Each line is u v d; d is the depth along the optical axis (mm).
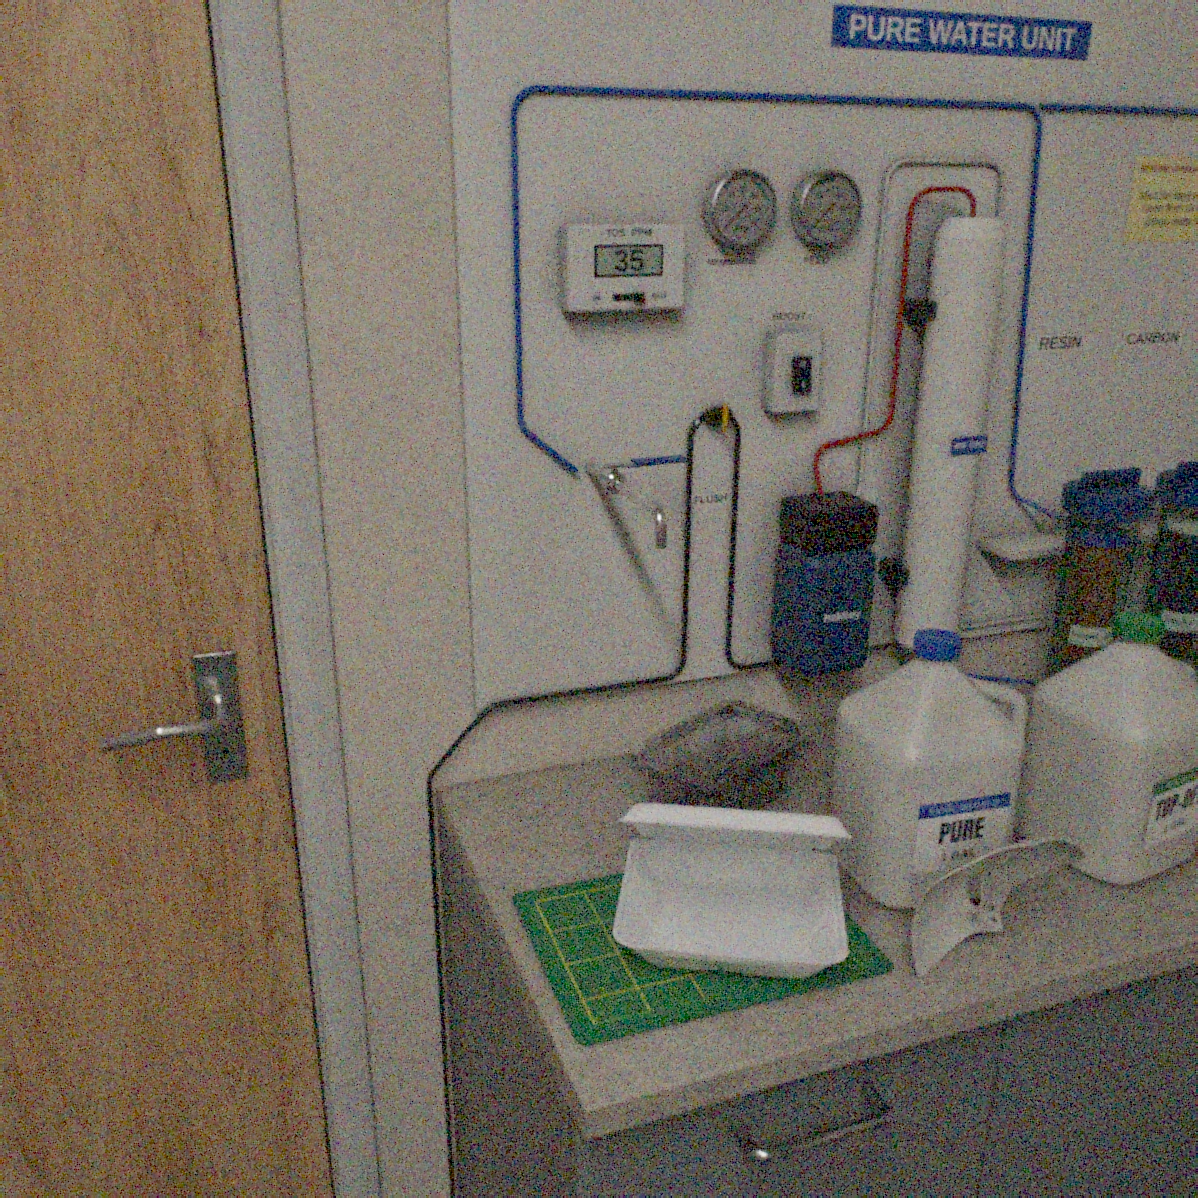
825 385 1298
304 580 1159
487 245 1112
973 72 1233
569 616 1280
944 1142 1045
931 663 1056
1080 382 1425
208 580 1140
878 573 1413
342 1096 1392
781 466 1313
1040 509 1422
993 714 1050
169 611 1137
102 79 968
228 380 1084
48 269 1001
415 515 1192
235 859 1252
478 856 1163
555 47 1073
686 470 1271
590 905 1078
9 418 1029
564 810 1251
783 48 1151
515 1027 1039
